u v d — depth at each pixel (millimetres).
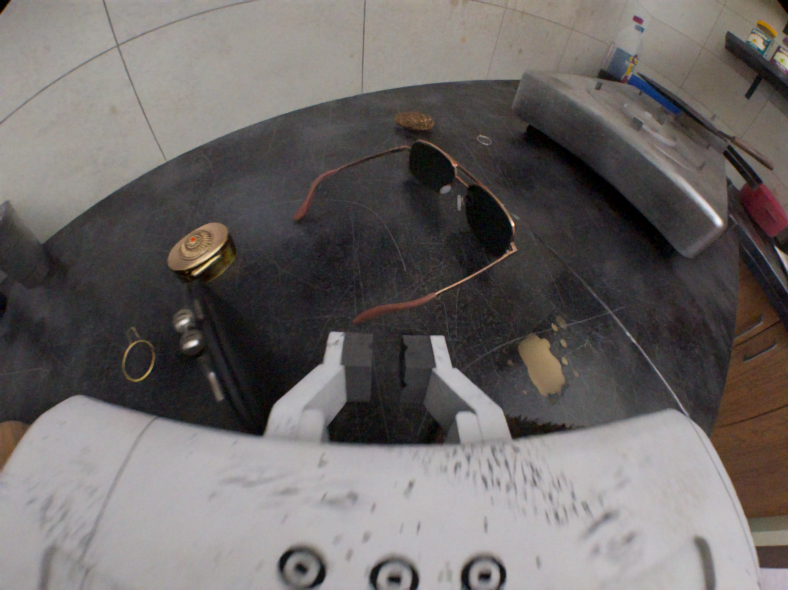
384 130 316
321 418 67
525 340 194
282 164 270
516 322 201
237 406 89
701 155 291
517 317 203
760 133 389
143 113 212
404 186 263
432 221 243
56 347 149
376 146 296
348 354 88
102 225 218
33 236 158
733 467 542
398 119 315
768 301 382
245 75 260
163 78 199
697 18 346
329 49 292
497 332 196
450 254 226
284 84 300
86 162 197
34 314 158
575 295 218
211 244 184
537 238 246
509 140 338
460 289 211
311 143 293
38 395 126
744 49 229
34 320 155
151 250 206
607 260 245
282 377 168
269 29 228
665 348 200
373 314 182
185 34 176
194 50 197
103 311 173
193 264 177
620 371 187
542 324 202
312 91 332
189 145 283
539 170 308
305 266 209
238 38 217
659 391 179
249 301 191
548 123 300
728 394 556
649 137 241
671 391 180
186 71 211
